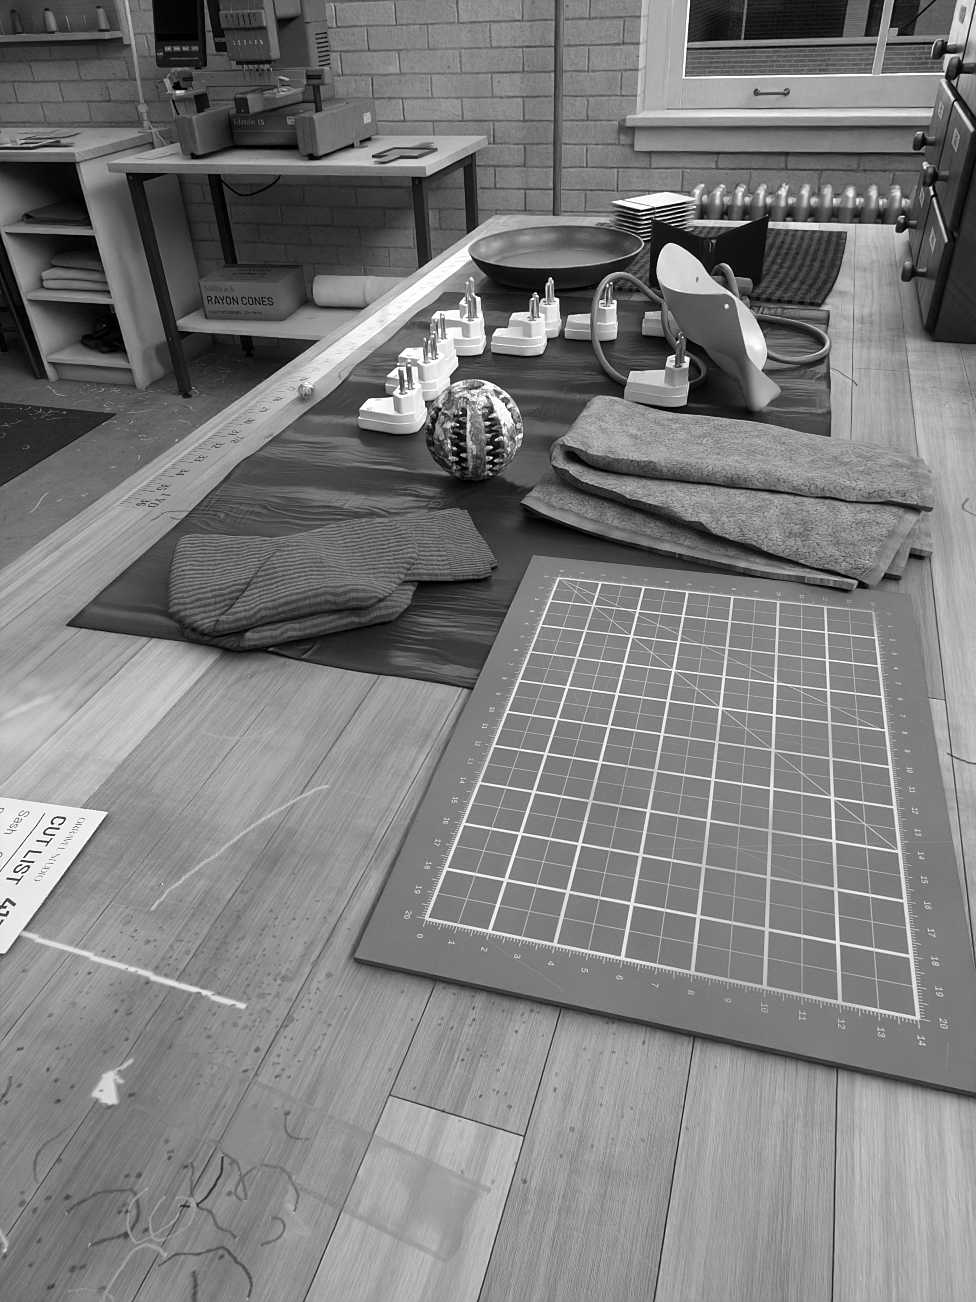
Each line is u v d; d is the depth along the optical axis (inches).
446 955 13.53
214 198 133.06
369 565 21.40
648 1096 11.87
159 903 14.69
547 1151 11.37
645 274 42.56
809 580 21.03
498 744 17.17
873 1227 10.55
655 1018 12.59
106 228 125.08
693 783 16.15
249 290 126.30
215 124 114.09
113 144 123.42
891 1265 10.24
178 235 139.43
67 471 114.54
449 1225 10.75
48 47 133.19
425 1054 12.46
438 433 24.87
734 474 23.07
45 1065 12.55
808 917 13.81
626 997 12.86
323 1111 11.89
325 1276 10.37
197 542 22.56
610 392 31.36
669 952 13.42
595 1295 10.12
